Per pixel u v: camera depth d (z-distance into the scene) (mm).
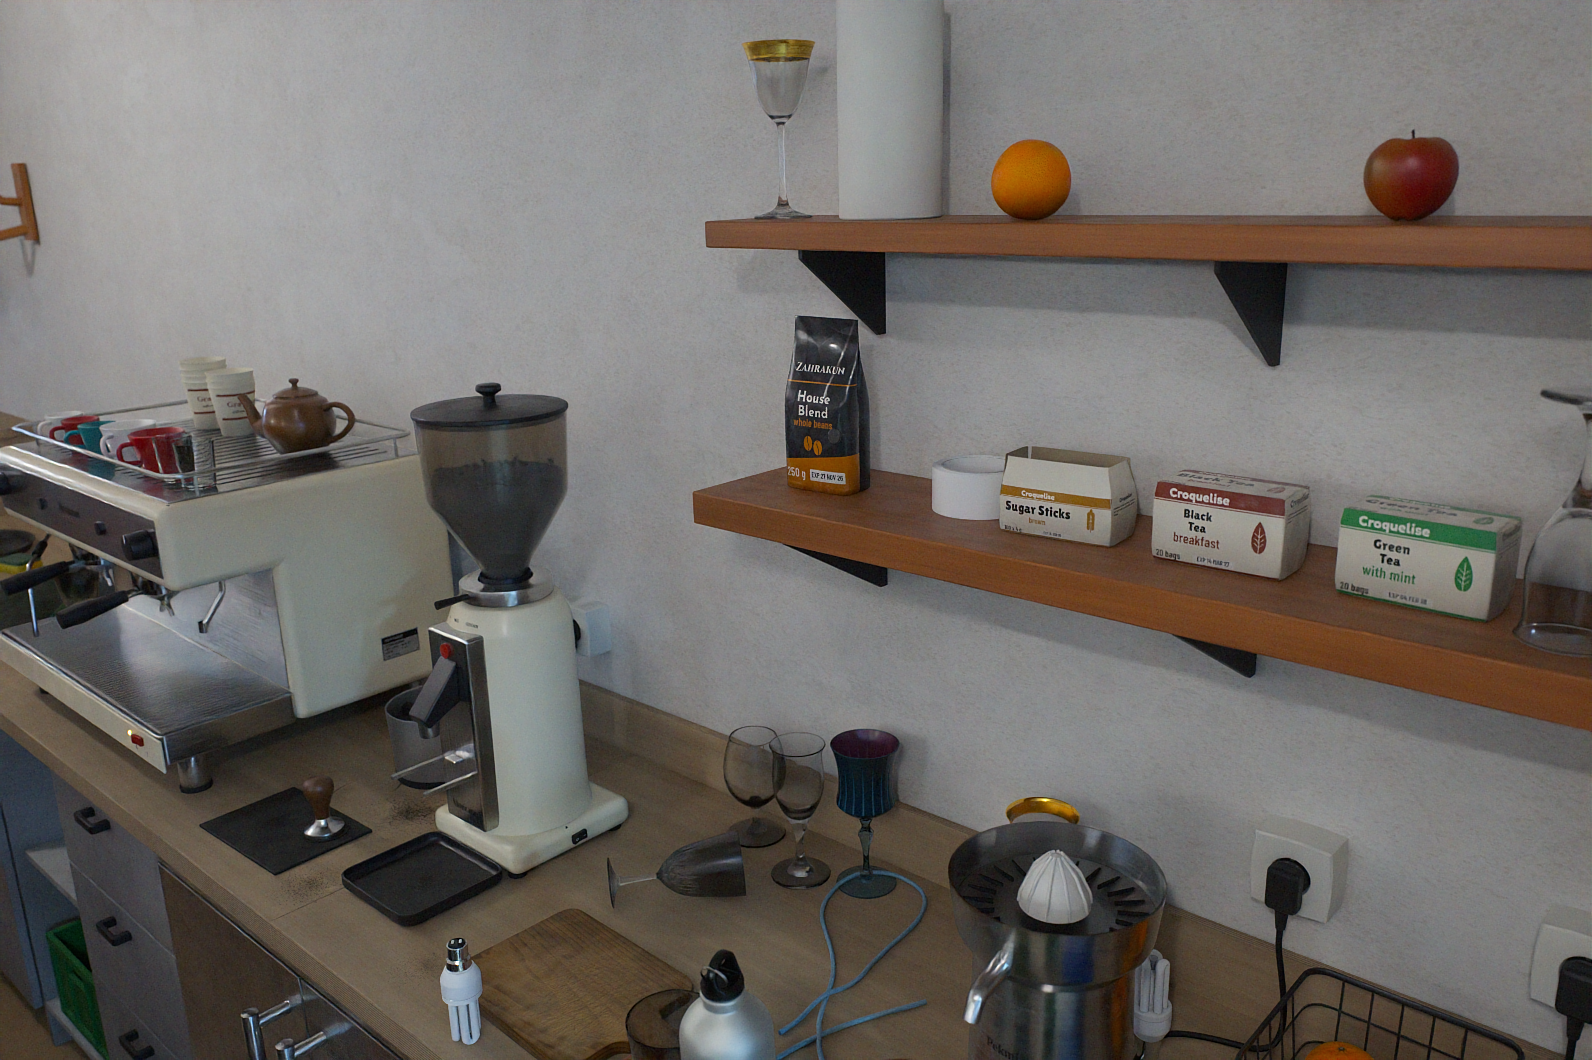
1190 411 1283
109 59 2835
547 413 1577
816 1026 1365
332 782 1792
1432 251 934
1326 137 1138
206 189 2654
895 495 1445
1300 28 1132
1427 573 1022
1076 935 1056
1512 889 1173
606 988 1421
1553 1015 1173
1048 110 1316
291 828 1821
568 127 1833
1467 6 1042
